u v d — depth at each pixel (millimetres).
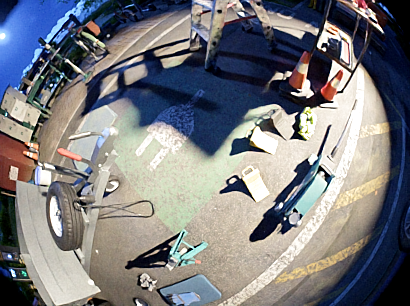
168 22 1696
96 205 666
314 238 609
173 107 1129
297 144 812
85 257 604
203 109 1053
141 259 848
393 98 490
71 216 546
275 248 671
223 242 768
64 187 621
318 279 474
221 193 861
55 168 523
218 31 788
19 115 1305
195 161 959
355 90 737
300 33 1051
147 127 1143
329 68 864
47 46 1195
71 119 1655
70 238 490
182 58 1292
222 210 829
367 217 473
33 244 331
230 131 954
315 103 838
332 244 541
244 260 698
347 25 836
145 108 1212
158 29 1686
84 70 2118
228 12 1432
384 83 573
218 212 832
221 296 637
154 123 1134
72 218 545
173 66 1285
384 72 568
